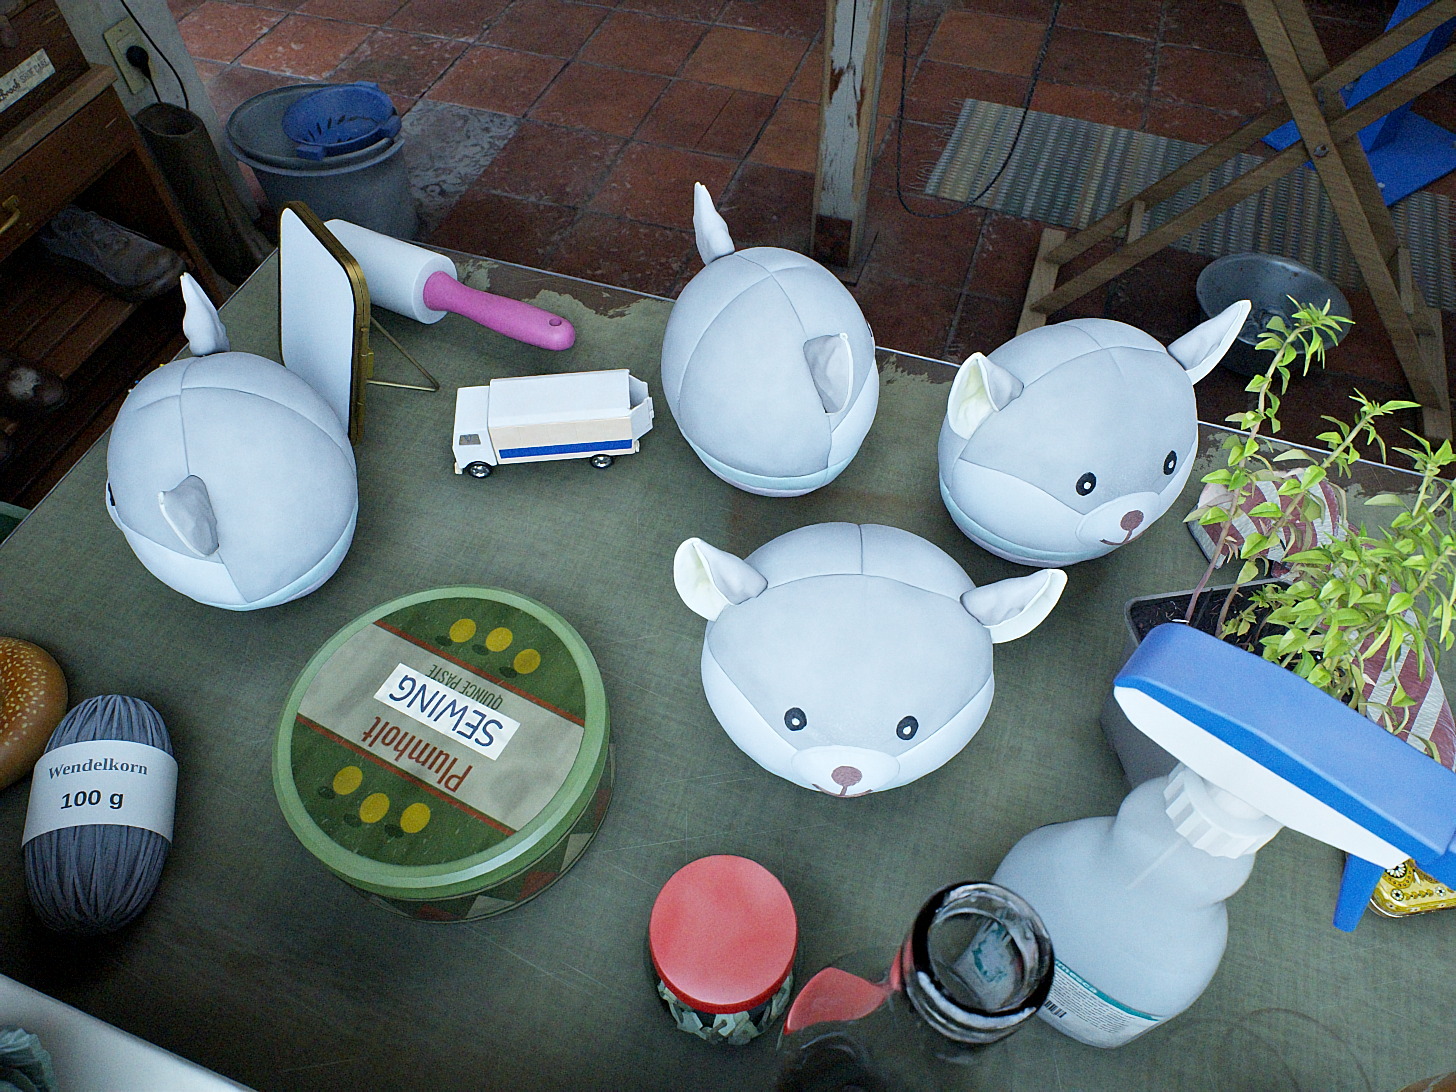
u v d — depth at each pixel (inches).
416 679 20.29
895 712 17.24
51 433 71.99
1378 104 59.93
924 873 20.50
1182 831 12.55
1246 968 19.32
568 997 19.21
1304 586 15.51
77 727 19.95
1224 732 11.02
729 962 15.93
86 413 73.08
